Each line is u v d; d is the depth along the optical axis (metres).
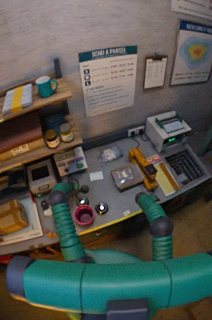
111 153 1.597
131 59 1.125
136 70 1.220
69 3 0.681
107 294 0.193
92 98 1.290
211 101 1.849
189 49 1.164
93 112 1.400
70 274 0.221
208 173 1.464
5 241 1.153
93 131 1.573
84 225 1.261
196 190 1.724
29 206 1.344
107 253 0.813
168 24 0.948
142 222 1.900
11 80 0.932
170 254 0.589
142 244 1.911
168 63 1.245
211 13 0.876
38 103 0.851
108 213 1.312
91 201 1.377
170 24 0.950
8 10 0.574
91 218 1.278
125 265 0.256
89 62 1.047
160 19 0.905
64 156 1.398
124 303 0.178
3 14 0.580
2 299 1.406
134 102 1.474
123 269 0.239
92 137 1.627
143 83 1.341
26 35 0.750
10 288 0.194
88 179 1.496
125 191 1.416
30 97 0.848
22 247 1.145
